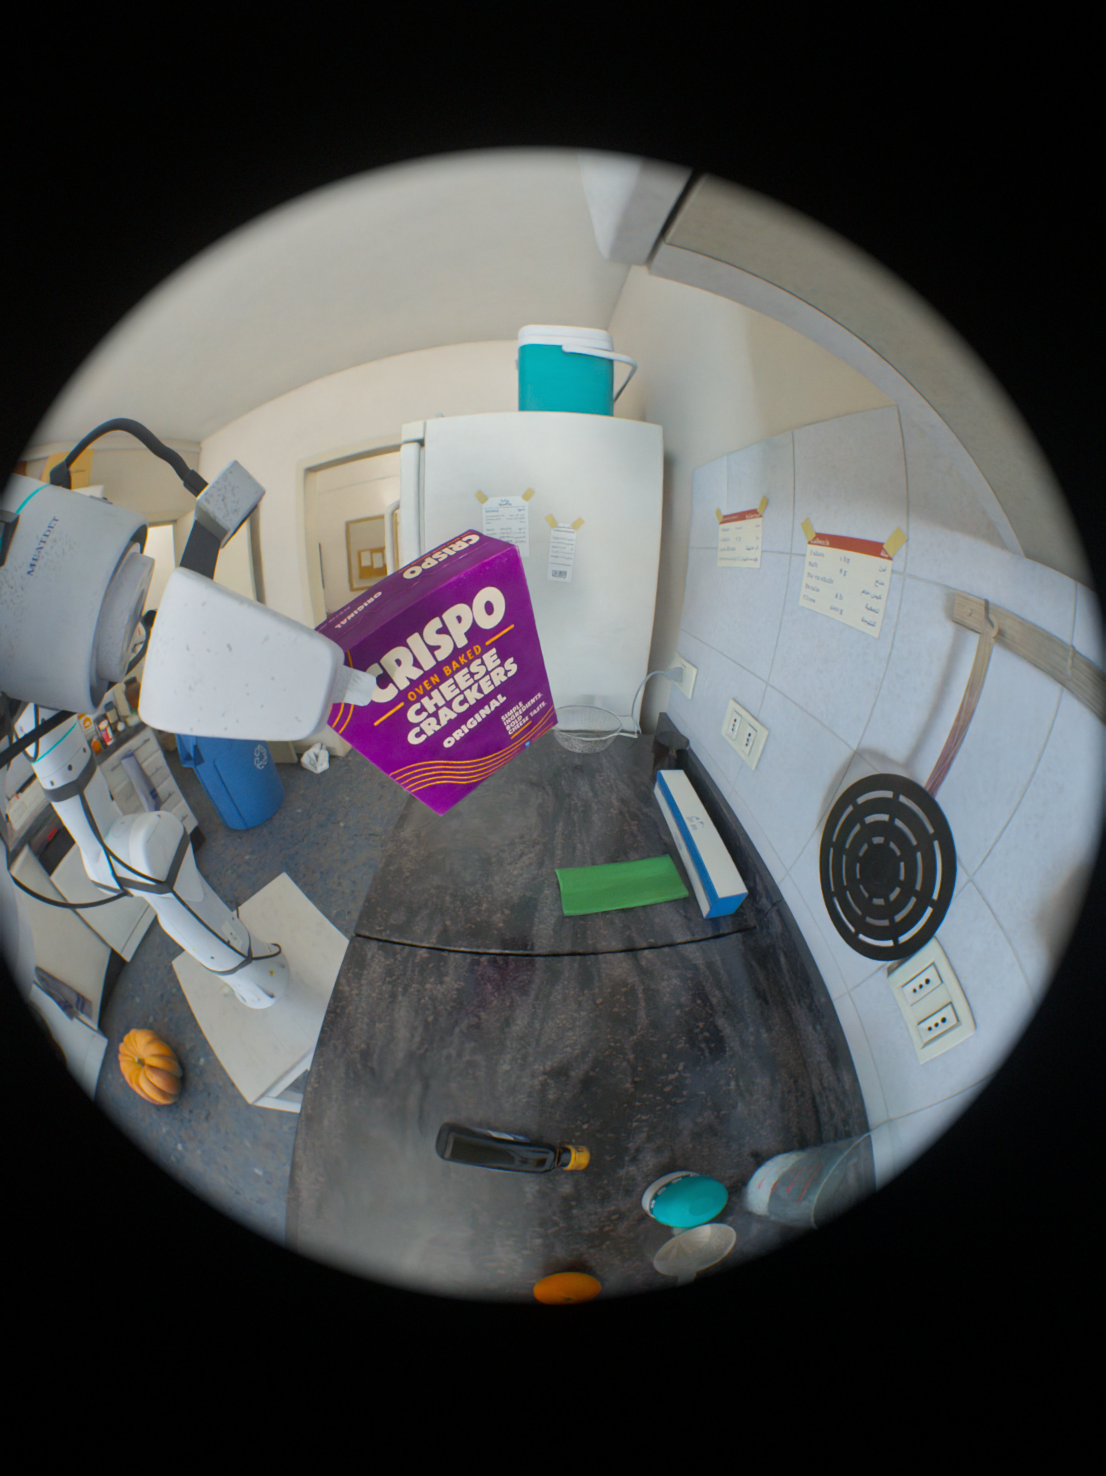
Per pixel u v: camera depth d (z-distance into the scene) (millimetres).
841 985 193
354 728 199
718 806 547
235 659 73
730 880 405
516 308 750
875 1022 117
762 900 377
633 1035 269
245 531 1392
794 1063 173
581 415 550
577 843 560
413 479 623
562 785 705
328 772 2160
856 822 221
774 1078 167
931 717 155
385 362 1068
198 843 1323
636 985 329
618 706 902
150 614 106
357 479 2529
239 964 317
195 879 281
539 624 799
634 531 686
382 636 175
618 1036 270
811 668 337
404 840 551
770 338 178
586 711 910
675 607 801
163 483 897
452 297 616
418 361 1095
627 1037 267
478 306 714
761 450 333
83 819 130
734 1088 175
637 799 662
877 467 147
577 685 874
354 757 2348
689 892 454
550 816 621
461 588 188
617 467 612
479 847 548
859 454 163
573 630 806
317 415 1196
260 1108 316
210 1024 248
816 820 317
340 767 2224
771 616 414
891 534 166
